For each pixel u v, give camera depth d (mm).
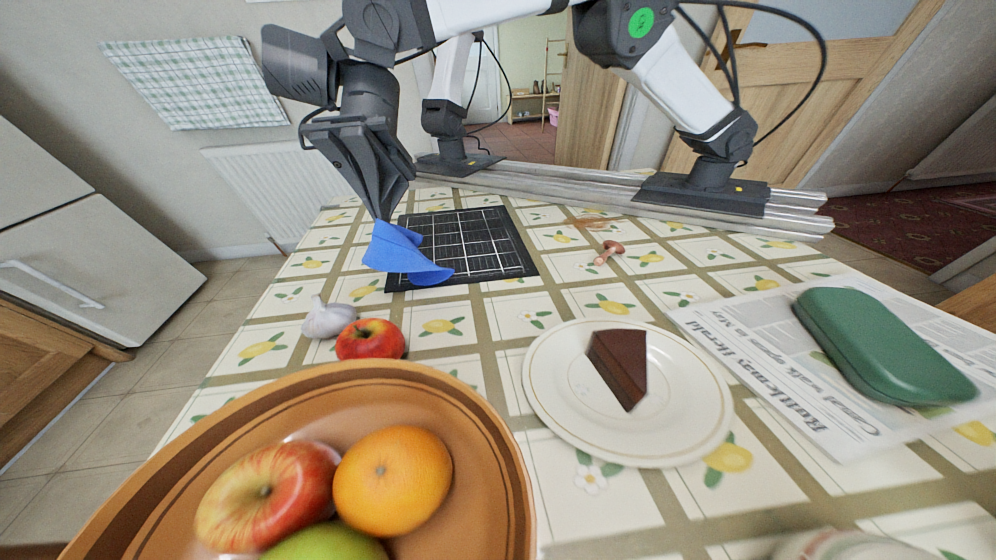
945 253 1538
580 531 207
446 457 208
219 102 1189
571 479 233
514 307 393
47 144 1291
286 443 207
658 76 369
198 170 1452
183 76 1113
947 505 210
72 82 1147
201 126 1241
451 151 747
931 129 1806
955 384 237
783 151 1658
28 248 983
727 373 299
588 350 306
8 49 1058
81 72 1128
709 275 428
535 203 657
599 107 1693
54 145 1297
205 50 1065
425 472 187
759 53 1257
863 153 1879
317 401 263
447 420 253
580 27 353
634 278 431
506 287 427
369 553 166
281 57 282
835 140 1665
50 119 1225
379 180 330
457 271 461
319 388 261
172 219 1630
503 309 391
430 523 211
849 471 228
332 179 1480
